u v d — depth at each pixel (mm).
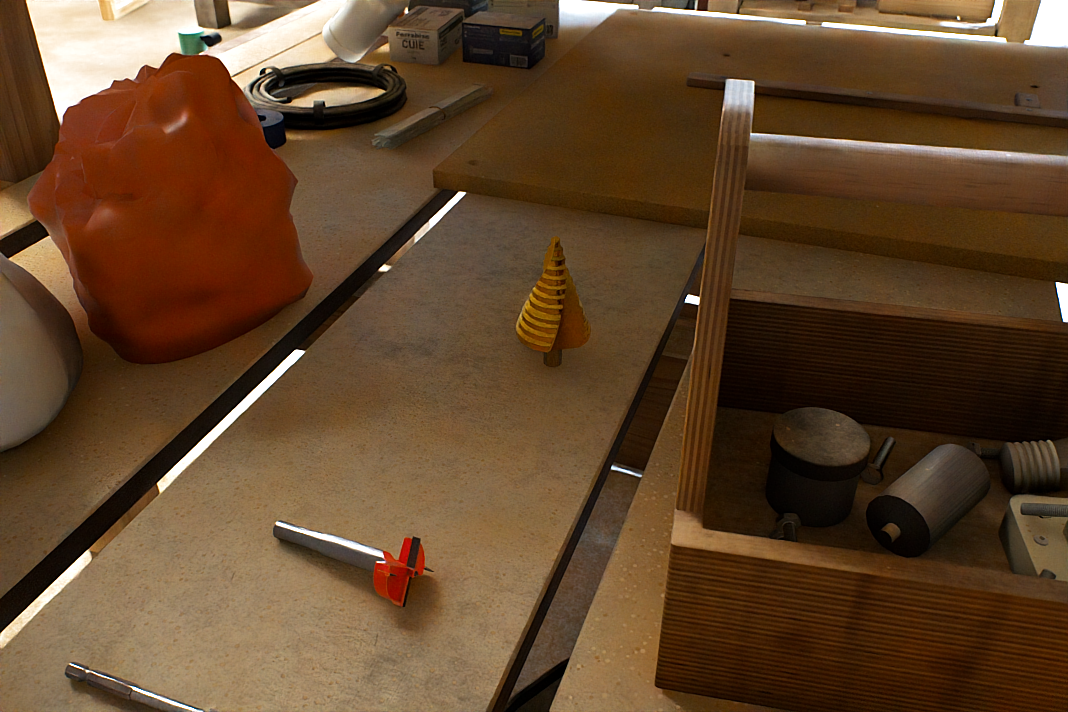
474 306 723
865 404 577
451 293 739
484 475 561
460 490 549
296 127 1030
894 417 578
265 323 700
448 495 546
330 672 444
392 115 1073
